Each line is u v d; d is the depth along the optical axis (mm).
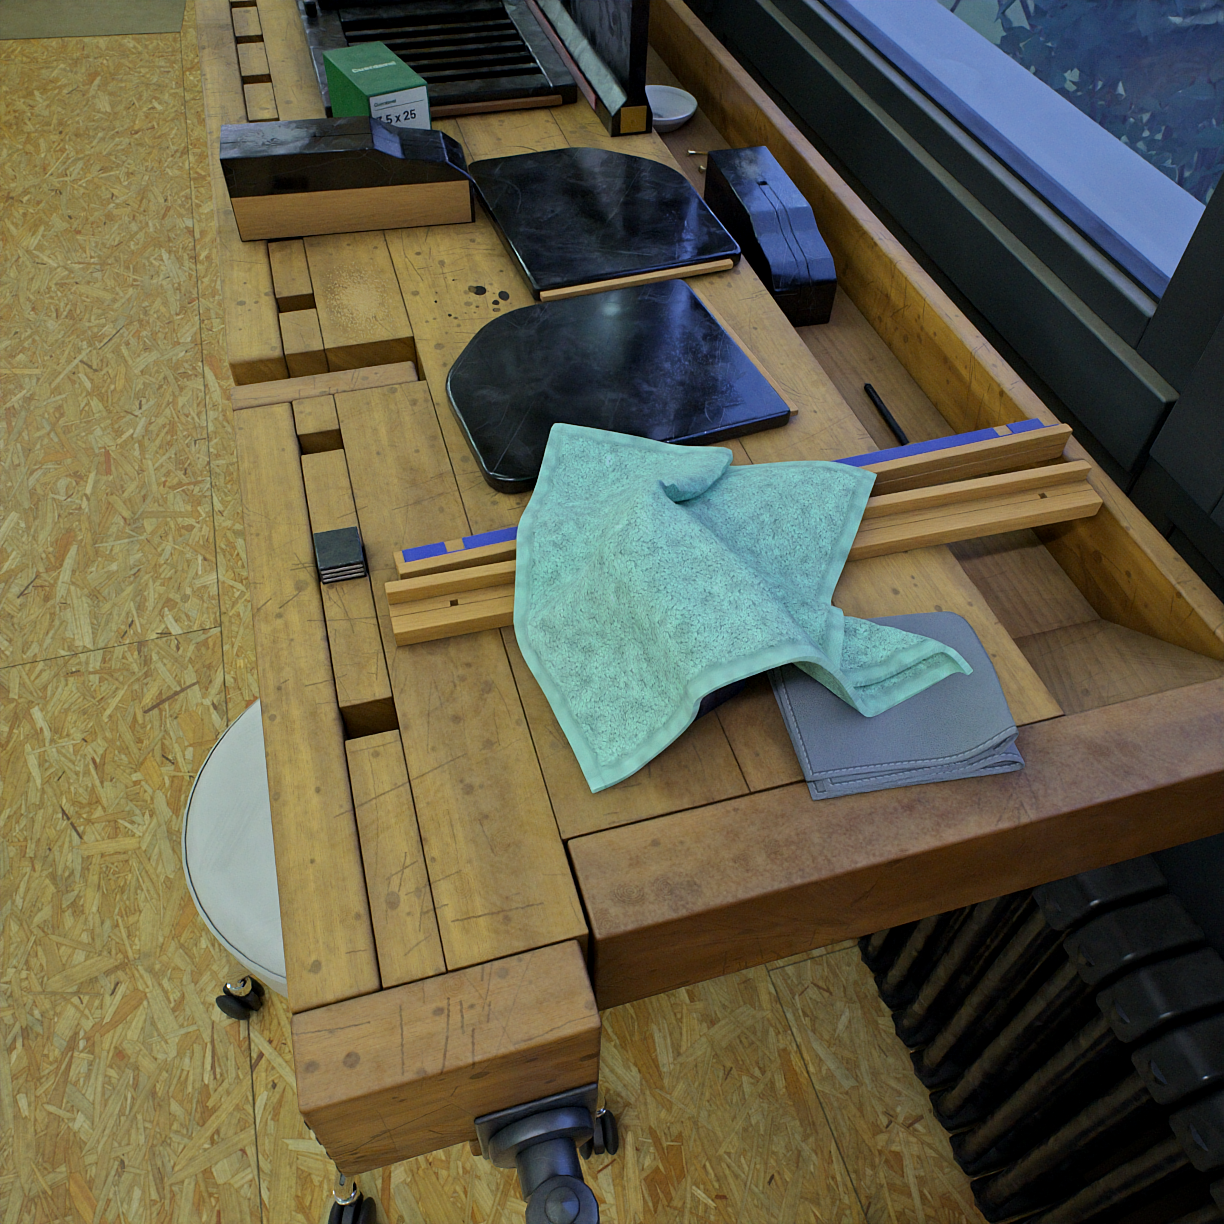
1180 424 740
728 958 597
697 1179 1230
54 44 3297
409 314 876
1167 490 837
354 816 566
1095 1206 865
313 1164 1228
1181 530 815
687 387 796
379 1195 1208
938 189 1035
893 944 1254
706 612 539
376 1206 1201
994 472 870
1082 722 620
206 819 906
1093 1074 906
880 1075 1313
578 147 1050
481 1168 1230
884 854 559
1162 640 718
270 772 581
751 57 1382
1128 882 821
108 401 2142
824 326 1015
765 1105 1286
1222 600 810
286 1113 1263
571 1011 499
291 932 520
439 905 532
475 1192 1214
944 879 603
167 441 2066
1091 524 766
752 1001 1370
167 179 2754
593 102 1133
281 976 839
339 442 787
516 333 836
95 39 3332
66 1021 1327
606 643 588
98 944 1393
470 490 736
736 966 611
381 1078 476
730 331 855
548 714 612
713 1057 1322
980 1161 1100
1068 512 727
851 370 970
